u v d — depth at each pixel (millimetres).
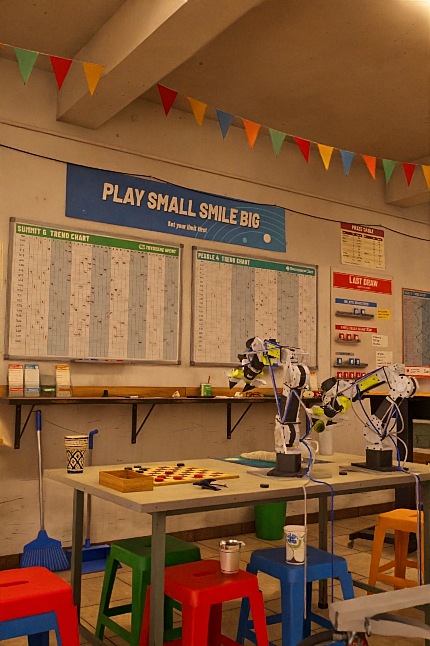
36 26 3473
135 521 4121
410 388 2491
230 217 4710
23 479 3732
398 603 1021
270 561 2294
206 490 2042
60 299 3913
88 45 3615
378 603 1023
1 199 3764
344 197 5411
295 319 4988
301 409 4986
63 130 4012
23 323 3774
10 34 3558
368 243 5541
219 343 4564
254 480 2266
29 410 3778
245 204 4799
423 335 5875
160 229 4362
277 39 3566
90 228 4074
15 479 3706
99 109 3816
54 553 3622
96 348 4027
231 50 3692
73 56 3789
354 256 5428
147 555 2337
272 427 4810
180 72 3965
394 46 3621
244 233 4770
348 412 5275
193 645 1915
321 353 5145
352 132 4868
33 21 3425
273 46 3641
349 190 5451
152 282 4286
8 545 3660
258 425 4736
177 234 4434
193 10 2783
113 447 4067
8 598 1710
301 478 2294
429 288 5981
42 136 3932
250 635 2324
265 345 2534
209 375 4518
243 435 4653
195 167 4547
